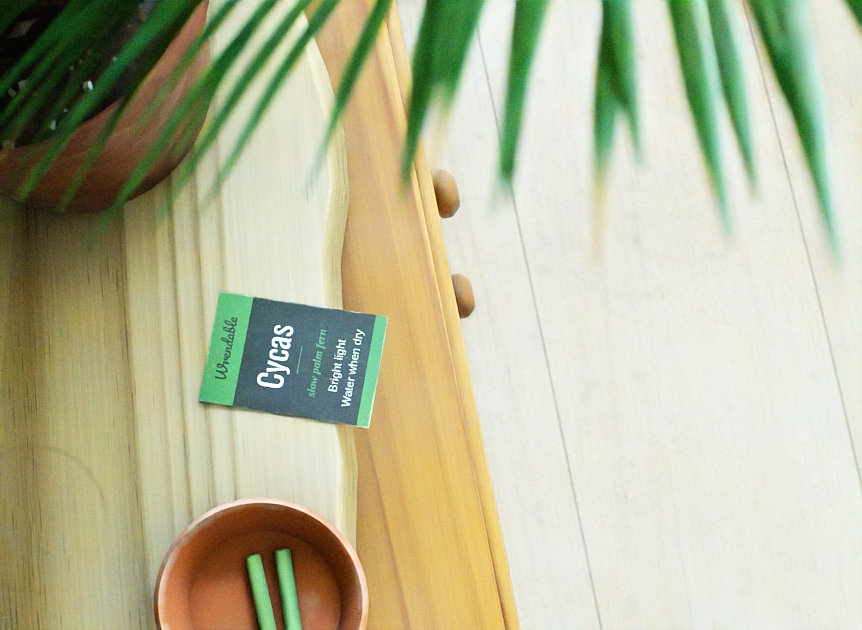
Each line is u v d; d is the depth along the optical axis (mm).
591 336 1540
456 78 244
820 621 1475
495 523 807
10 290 788
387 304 824
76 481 768
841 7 1598
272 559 751
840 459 1506
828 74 1584
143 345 780
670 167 1570
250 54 808
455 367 823
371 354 774
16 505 766
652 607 1485
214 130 279
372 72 850
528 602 1491
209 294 784
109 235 792
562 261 1556
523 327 1544
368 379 771
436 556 797
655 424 1520
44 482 768
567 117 1585
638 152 220
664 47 1596
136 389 775
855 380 1520
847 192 1558
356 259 830
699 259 1551
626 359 1534
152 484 766
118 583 757
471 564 796
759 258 1548
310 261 785
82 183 731
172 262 788
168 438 770
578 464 1515
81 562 759
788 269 1545
